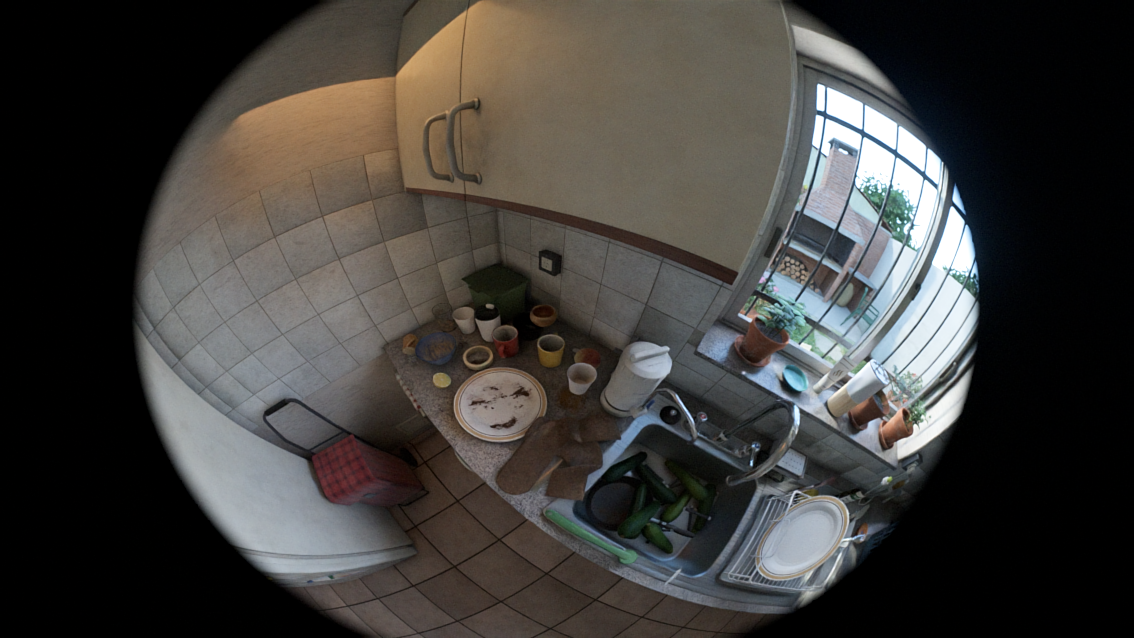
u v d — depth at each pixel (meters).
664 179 0.153
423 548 0.609
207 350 0.189
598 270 0.672
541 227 0.733
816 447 0.350
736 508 0.352
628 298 0.649
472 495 0.958
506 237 0.889
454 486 0.987
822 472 0.310
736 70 0.061
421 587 0.363
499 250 0.962
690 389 0.645
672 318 0.580
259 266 0.312
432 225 0.686
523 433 0.527
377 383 0.803
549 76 0.145
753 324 0.460
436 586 0.399
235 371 0.288
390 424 0.950
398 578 0.370
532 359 0.765
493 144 0.245
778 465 0.345
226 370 0.255
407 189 0.521
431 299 0.838
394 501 0.710
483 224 0.833
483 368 0.715
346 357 0.649
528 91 0.169
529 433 0.518
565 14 0.079
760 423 0.496
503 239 0.909
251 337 0.335
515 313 0.910
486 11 0.095
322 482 0.437
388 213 0.555
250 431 0.321
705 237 0.156
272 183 0.248
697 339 0.555
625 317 0.693
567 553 0.694
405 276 0.708
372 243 0.565
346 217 0.465
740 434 0.515
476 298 0.871
